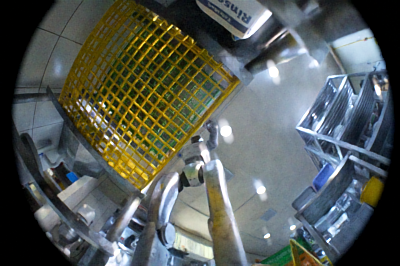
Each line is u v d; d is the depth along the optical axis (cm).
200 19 64.8
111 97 51.8
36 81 23.2
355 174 73.3
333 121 121.7
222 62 28.9
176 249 192.4
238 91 208.4
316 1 6.8
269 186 247.1
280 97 225.2
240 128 220.4
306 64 211.0
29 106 24.1
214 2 21.1
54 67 28.8
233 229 24.4
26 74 17.4
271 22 48.8
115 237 19.8
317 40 7.9
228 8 20.5
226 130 220.0
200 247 248.2
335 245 38.9
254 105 213.0
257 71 26.4
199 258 211.0
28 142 20.6
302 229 147.0
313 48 8.1
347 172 71.8
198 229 271.2
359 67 150.2
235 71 29.3
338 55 186.4
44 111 33.8
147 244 24.0
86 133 35.1
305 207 77.4
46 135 40.5
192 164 67.3
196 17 64.4
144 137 32.9
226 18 24.1
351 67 172.6
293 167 239.7
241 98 210.6
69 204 105.9
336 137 96.2
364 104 82.2
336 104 117.4
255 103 212.4
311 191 87.2
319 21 6.9
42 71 24.0
